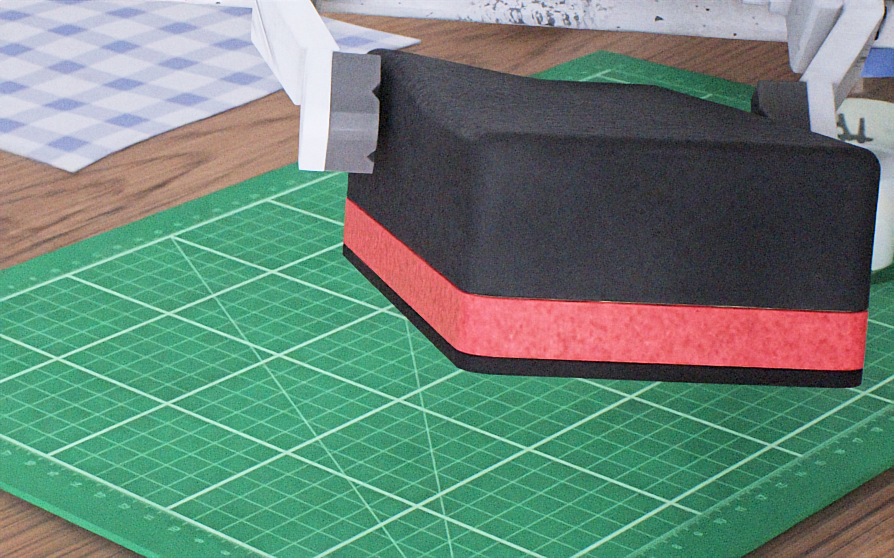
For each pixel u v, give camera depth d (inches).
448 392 31.60
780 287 16.89
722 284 16.87
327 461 29.96
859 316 16.98
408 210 19.01
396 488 29.28
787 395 31.25
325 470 29.74
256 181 38.66
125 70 44.35
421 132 18.62
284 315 33.95
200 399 31.62
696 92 41.92
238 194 38.17
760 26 21.13
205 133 41.31
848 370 17.07
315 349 32.91
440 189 17.80
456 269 17.17
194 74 43.99
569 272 16.79
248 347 33.02
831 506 28.98
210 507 28.98
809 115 19.67
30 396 31.84
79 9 47.84
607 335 16.87
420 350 32.79
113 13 47.53
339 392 31.69
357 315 33.88
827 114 19.66
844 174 16.80
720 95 41.75
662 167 16.73
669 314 16.87
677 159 16.73
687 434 30.35
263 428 30.82
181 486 29.47
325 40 20.01
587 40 45.31
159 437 30.67
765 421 30.61
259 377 32.17
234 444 30.44
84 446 30.50
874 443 29.99
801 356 16.97
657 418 30.77
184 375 32.28
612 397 31.34
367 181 20.94
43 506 29.26
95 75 44.14
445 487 29.27
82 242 36.56
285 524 28.55
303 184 38.48
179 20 46.98
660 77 42.69
